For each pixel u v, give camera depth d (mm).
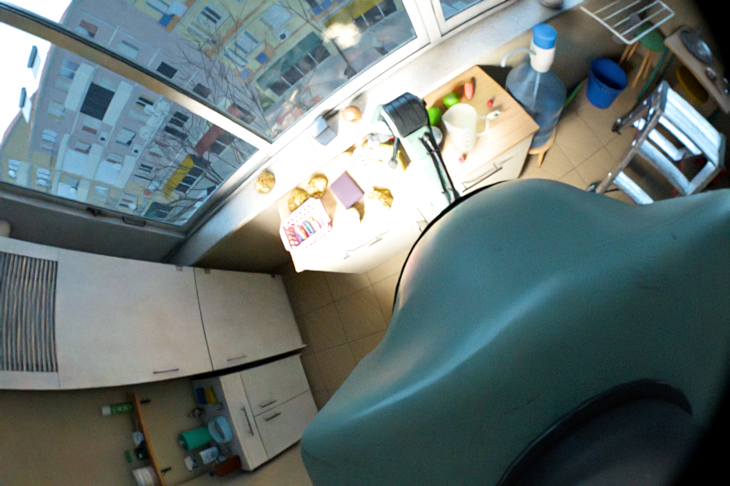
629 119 626
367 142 828
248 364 1871
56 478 402
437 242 95
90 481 533
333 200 1094
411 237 1314
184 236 1454
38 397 594
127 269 1073
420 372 62
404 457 51
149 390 1149
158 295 1157
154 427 1026
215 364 1212
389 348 95
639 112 495
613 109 826
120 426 875
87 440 677
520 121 682
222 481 929
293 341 1810
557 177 1107
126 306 978
